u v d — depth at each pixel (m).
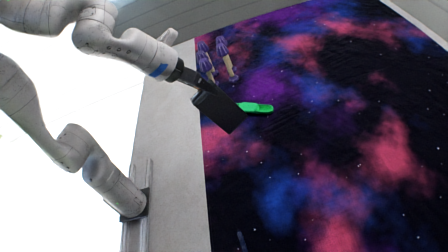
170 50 0.546
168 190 0.861
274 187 0.746
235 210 0.739
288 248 0.623
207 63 0.976
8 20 0.388
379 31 1.038
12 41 2.563
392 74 0.862
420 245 0.509
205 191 0.814
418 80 0.805
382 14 1.113
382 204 0.606
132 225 0.814
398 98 0.789
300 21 1.275
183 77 0.575
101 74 3.038
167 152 0.975
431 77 0.792
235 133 0.926
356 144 0.742
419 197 0.578
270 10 2.724
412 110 0.742
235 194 0.773
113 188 0.708
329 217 0.637
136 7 2.559
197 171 0.874
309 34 1.175
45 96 3.131
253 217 0.708
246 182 0.787
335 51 1.040
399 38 0.970
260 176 0.785
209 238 0.709
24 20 0.392
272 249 0.634
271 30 1.298
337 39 1.088
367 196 0.634
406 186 0.609
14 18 0.386
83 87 3.124
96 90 3.179
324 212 0.650
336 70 0.966
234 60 1.220
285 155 0.803
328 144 0.776
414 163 0.638
